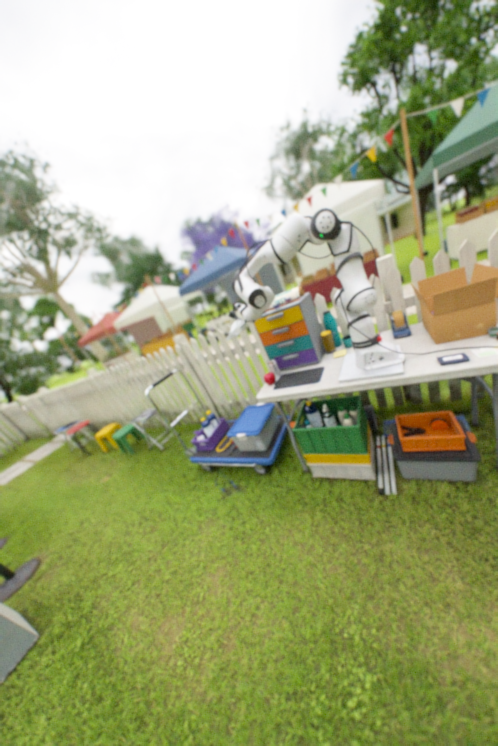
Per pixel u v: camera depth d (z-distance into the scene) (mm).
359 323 1021
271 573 1135
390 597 891
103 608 1306
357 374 1076
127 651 1074
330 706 738
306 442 1402
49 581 1627
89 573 1555
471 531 978
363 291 897
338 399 1492
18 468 4200
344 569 1036
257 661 880
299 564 1123
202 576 1246
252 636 958
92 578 1507
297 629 924
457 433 1167
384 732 663
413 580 920
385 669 760
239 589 1118
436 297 961
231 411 2488
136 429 2974
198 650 984
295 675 815
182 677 930
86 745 865
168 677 938
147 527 1715
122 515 1933
